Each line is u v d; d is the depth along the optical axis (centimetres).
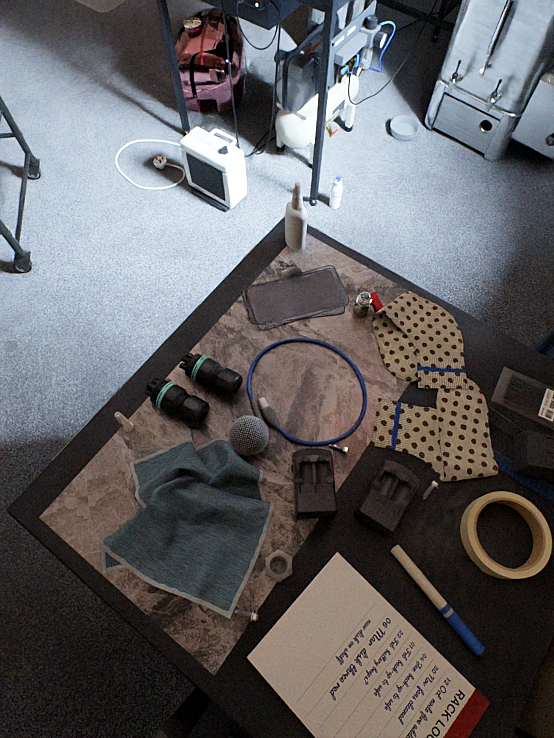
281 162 204.6
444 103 199.8
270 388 65.7
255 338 69.1
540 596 54.6
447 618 52.9
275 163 204.3
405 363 67.0
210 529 57.5
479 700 49.7
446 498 59.4
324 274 73.9
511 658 52.0
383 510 55.2
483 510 58.8
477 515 56.2
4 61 234.4
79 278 178.4
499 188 198.2
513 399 64.8
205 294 175.4
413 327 69.3
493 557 56.4
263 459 61.4
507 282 177.7
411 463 61.3
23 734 118.8
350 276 73.8
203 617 53.6
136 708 121.1
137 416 63.9
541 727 58.3
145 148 208.2
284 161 204.9
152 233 187.7
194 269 180.2
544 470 57.6
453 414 63.7
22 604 131.3
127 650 126.6
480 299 174.5
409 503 59.1
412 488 56.3
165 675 124.2
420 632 53.1
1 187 198.3
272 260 75.3
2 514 141.6
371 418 63.8
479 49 175.4
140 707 121.2
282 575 54.0
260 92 224.4
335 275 73.8
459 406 64.3
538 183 199.4
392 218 191.1
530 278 178.5
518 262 181.7
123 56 236.1
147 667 124.9
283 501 59.1
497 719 49.7
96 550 56.6
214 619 53.5
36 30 245.4
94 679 123.8
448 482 60.2
